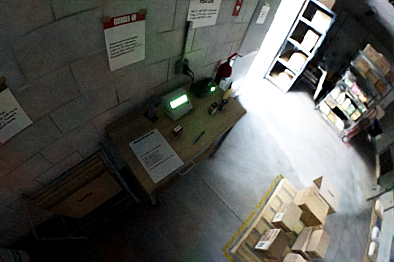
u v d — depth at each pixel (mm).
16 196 672
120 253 1218
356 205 1835
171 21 766
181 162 925
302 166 2147
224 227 1533
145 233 1384
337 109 3199
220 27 1078
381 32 1675
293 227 1311
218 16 966
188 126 1080
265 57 2875
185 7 744
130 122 1021
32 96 490
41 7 301
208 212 1608
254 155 2116
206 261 1304
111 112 962
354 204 1845
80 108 754
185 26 860
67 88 617
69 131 790
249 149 2159
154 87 1100
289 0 1862
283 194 1729
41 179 809
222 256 1348
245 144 2195
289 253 1302
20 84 413
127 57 756
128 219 1430
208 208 1633
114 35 610
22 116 493
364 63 1725
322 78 2983
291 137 2449
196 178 1810
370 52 1515
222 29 1113
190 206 1619
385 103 3163
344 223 1626
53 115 641
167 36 834
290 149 2295
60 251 1051
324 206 1397
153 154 923
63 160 889
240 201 1725
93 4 438
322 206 1396
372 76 1674
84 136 914
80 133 870
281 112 2766
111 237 1289
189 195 1686
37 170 741
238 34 1319
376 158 2803
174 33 850
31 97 488
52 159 802
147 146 945
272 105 2824
